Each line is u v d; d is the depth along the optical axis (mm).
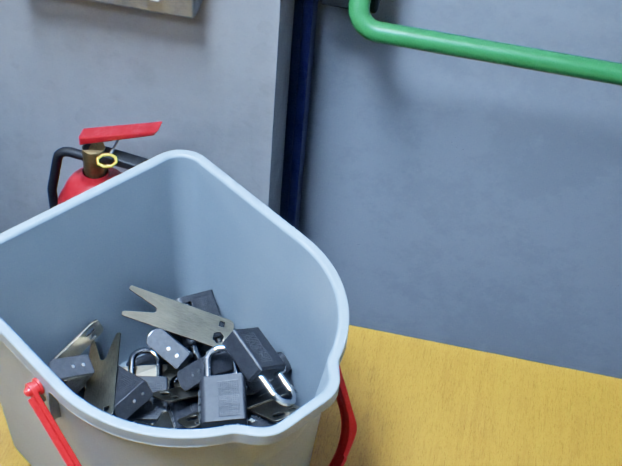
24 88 1615
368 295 1976
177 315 1278
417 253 1883
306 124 1724
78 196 1163
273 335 1253
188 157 1221
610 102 1604
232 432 964
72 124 1644
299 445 1084
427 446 1287
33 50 1565
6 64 1592
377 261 1915
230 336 1203
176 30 1492
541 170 1712
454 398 1339
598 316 1896
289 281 1182
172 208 1261
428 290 1937
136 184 1203
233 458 1012
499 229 1810
